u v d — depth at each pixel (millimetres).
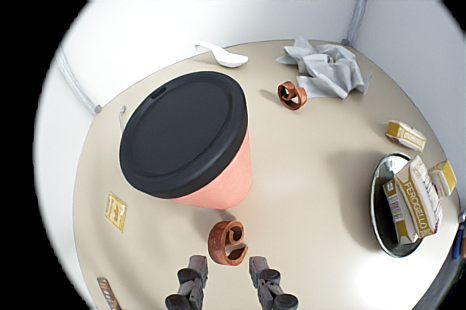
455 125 139
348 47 454
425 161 194
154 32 234
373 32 321
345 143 212
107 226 128
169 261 126
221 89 81
